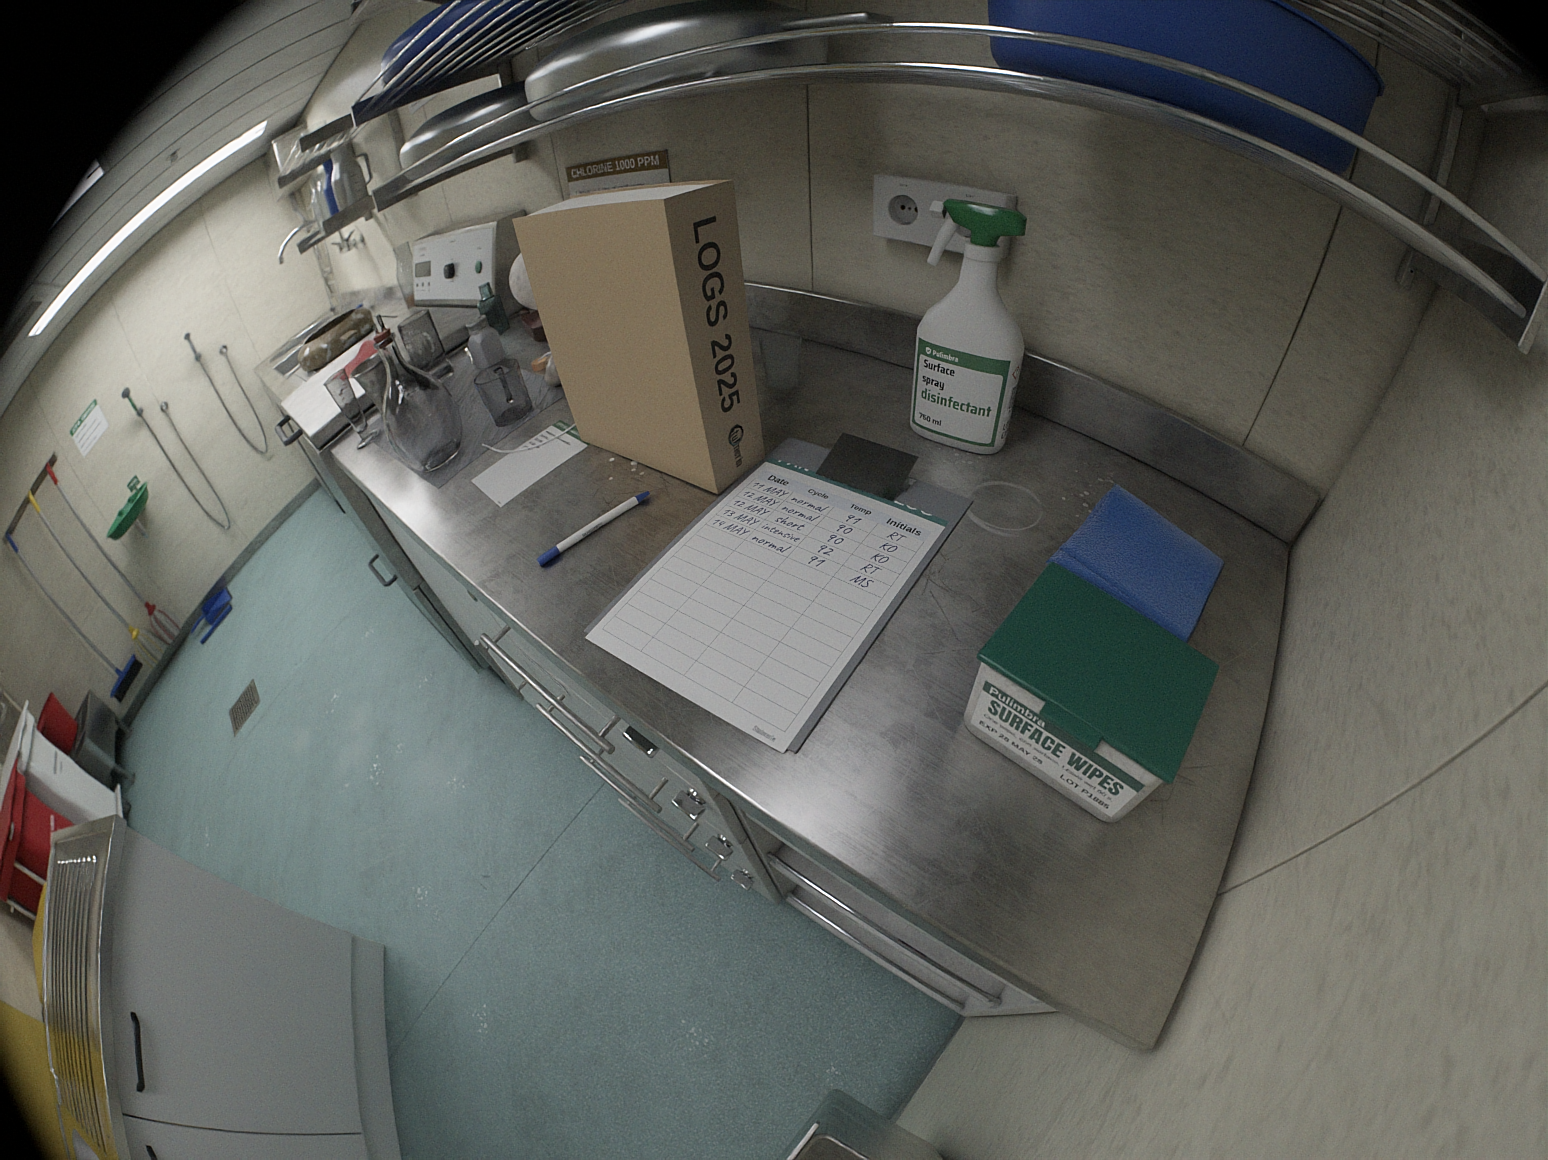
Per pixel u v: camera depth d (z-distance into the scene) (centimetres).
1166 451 57.7
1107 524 52.9
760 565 50.2
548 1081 97.9
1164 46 12.3
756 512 53.9
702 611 47.5
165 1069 27.8
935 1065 97.7
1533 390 11.8
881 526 52.8
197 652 161.0
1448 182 14.1
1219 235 36.0
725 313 42.1
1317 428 44.1
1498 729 13.7
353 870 118.5
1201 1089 23.0
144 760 127.8
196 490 143.2
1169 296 44.7
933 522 53.2
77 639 88.3
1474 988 9.7
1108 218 41.6
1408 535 27.0
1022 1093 47.9
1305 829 28.6
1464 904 12.3
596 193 38.5
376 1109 81.0
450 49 25.5
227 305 106.8
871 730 42.2
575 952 113.9
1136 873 36.5
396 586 173.2
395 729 142.0
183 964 42.6
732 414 50.5
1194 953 33.3
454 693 148.8
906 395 66.3
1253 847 34.8
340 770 134.0
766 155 53.2
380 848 122.7
